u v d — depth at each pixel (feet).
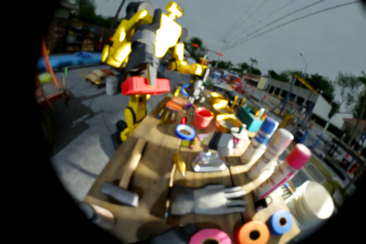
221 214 0.516
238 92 28.803
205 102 3.542
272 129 1.182
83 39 6.826
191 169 1.018
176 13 1.800
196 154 1.296
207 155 1.111
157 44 1.764
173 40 2.058
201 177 0.945
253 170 1.039
